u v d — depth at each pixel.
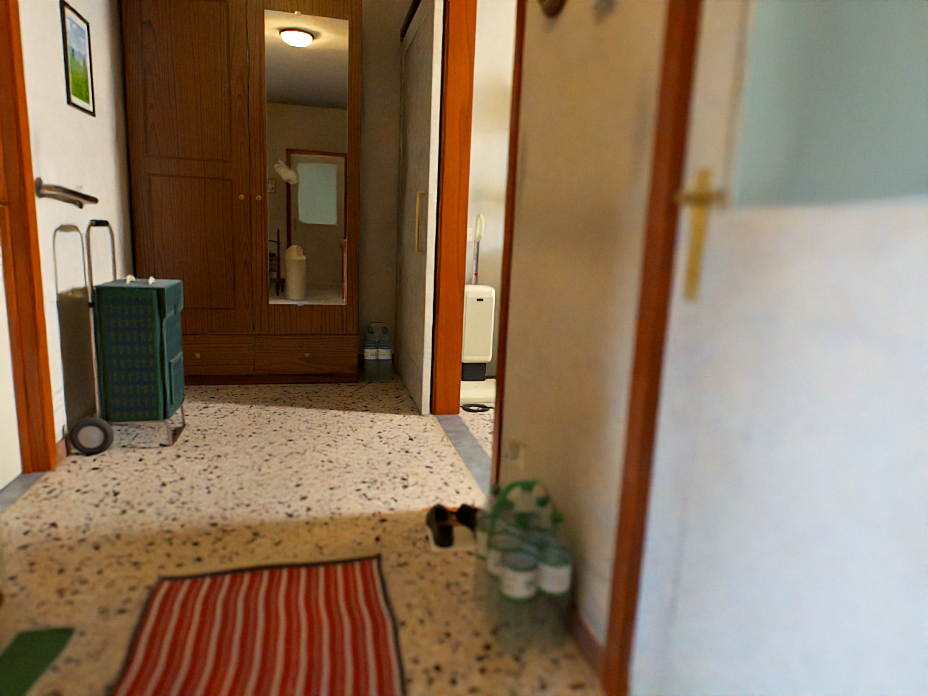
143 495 2.137
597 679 1.340
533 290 1.760
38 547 1.773
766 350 0.874
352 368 3.750
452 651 1.413
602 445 1.336
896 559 0.678
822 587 0.777
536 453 1.738
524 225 1.835
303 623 1.479
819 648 0.782
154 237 3.347
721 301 0.961
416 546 1.876
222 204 3.397
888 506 0.687
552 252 1.618
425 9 3.068
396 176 4.155
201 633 1.426
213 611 1.509
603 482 1.332
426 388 3.178
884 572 0.692
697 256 1.015
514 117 1.882
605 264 1.321
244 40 3.270
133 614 1.493
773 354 0.860
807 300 0.793
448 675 1.336
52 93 2.350
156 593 1.564
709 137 0.990
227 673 1.304
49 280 2.321
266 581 1.645
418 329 3.332
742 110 0.930
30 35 2.170
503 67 3.507
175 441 2.647
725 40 0.951
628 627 1.226
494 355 3.830
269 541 1.866
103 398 2.481
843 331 0.746
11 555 1.725
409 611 1.554
